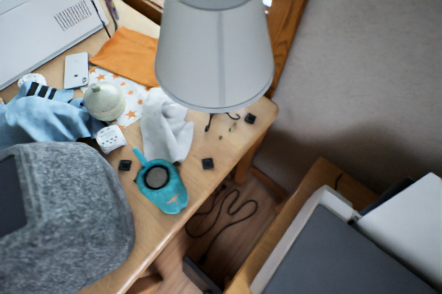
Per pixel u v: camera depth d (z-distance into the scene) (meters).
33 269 0.330
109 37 0.741
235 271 1.132
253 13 0.333
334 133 0.678
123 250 0.451
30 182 0.335
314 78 0.587
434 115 0.456
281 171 1.095
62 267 0.361
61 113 0.535
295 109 0.719
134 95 0.673
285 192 1.210
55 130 0.527
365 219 0.517
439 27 0.360
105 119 0.599
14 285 0.331
